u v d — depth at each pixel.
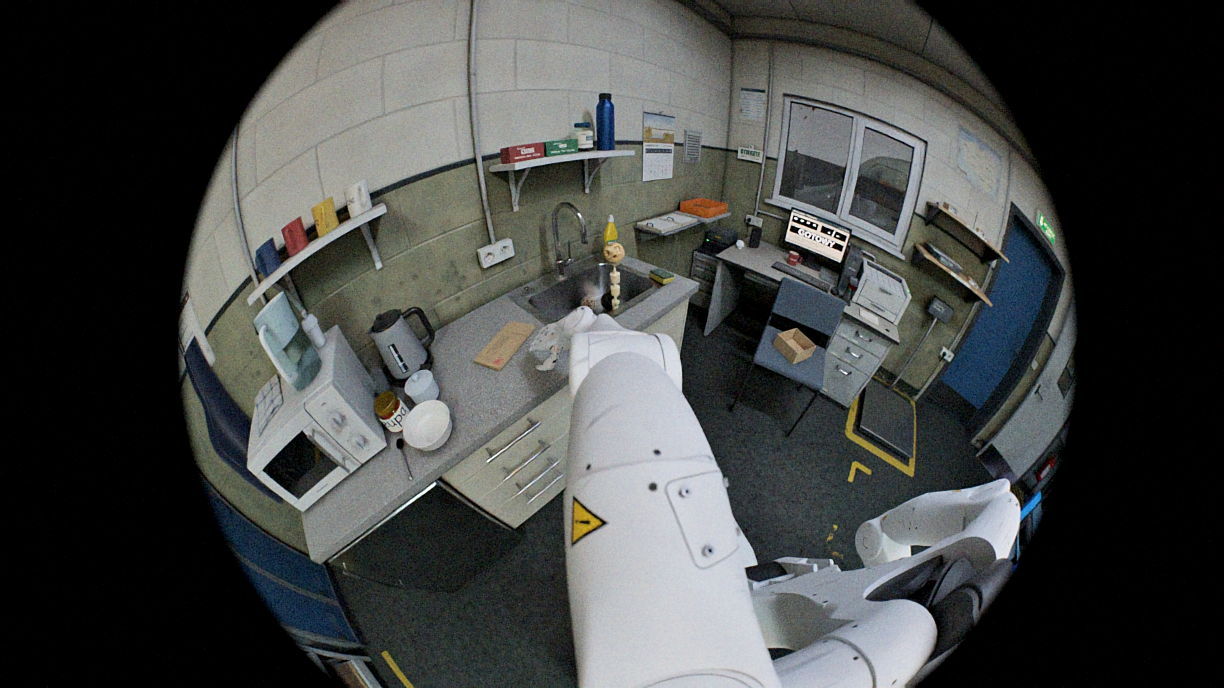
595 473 0.123
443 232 0.809
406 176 0.597
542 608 0.843
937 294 1.200
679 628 0.067
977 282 0.839
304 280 0.440
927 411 1.527
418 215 0.704
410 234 0.713
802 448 1.488
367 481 0.461
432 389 0.669
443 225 0.796
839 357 1.547
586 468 0.130
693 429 0.150
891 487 1.133
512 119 0.757
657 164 1.445
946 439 1.250
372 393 0.648
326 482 0.377
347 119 0.310
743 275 2.430
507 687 0.435
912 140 0.817
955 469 1.004
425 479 0.520
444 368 0.796
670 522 0.100
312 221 0.392
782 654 0.554
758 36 1.011
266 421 0.237
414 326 0.871
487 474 0.756
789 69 1.119
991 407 0.892
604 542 0.099
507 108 0.714
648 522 0.100
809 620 0.140
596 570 0.091
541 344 0.685
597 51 0.766
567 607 0.862
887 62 0.491
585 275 1.298
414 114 0.487
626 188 1.382
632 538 0.096
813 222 1.661
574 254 1.352
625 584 0.083
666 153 1.448
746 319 2.527
